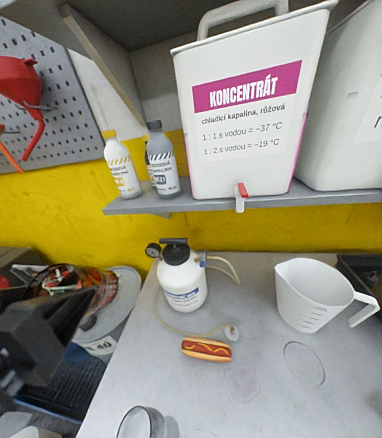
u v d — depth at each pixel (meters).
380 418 0.306
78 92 0.475
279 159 0.295
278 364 0.393
